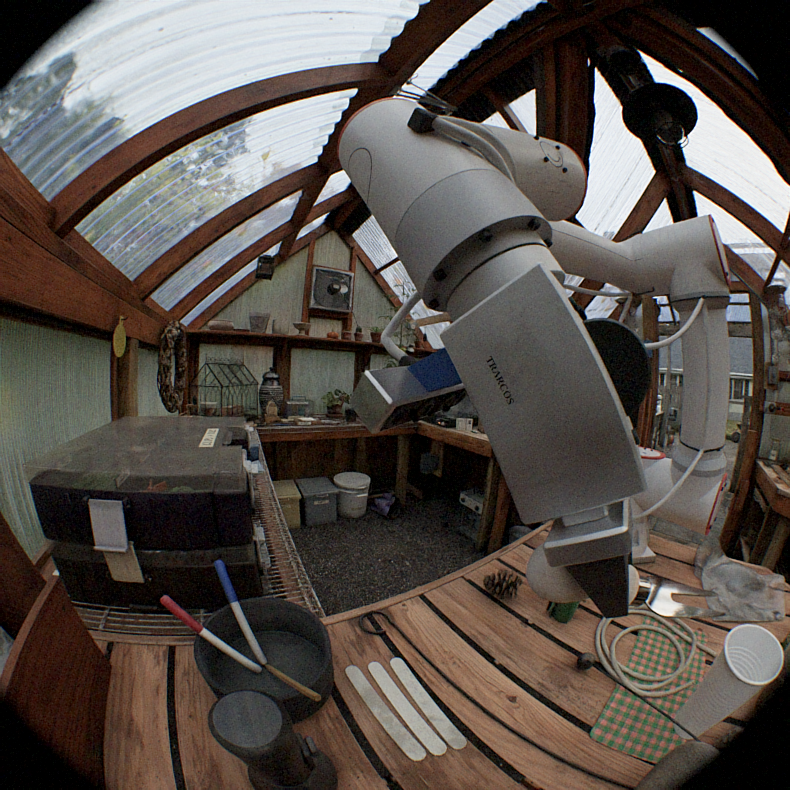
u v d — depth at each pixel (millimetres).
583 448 80
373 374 142
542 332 86
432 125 102
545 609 318
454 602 363
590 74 444
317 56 358
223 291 1882
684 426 299
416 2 230
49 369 327
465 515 1883
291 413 1931
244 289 1959
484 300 100
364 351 2469
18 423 220
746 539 666
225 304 1900
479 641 278
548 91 583
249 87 337
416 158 106
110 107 148
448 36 377
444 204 101
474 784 75
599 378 74
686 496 277
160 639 199
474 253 105
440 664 244
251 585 323
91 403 533
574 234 275
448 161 101
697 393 265
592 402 77
